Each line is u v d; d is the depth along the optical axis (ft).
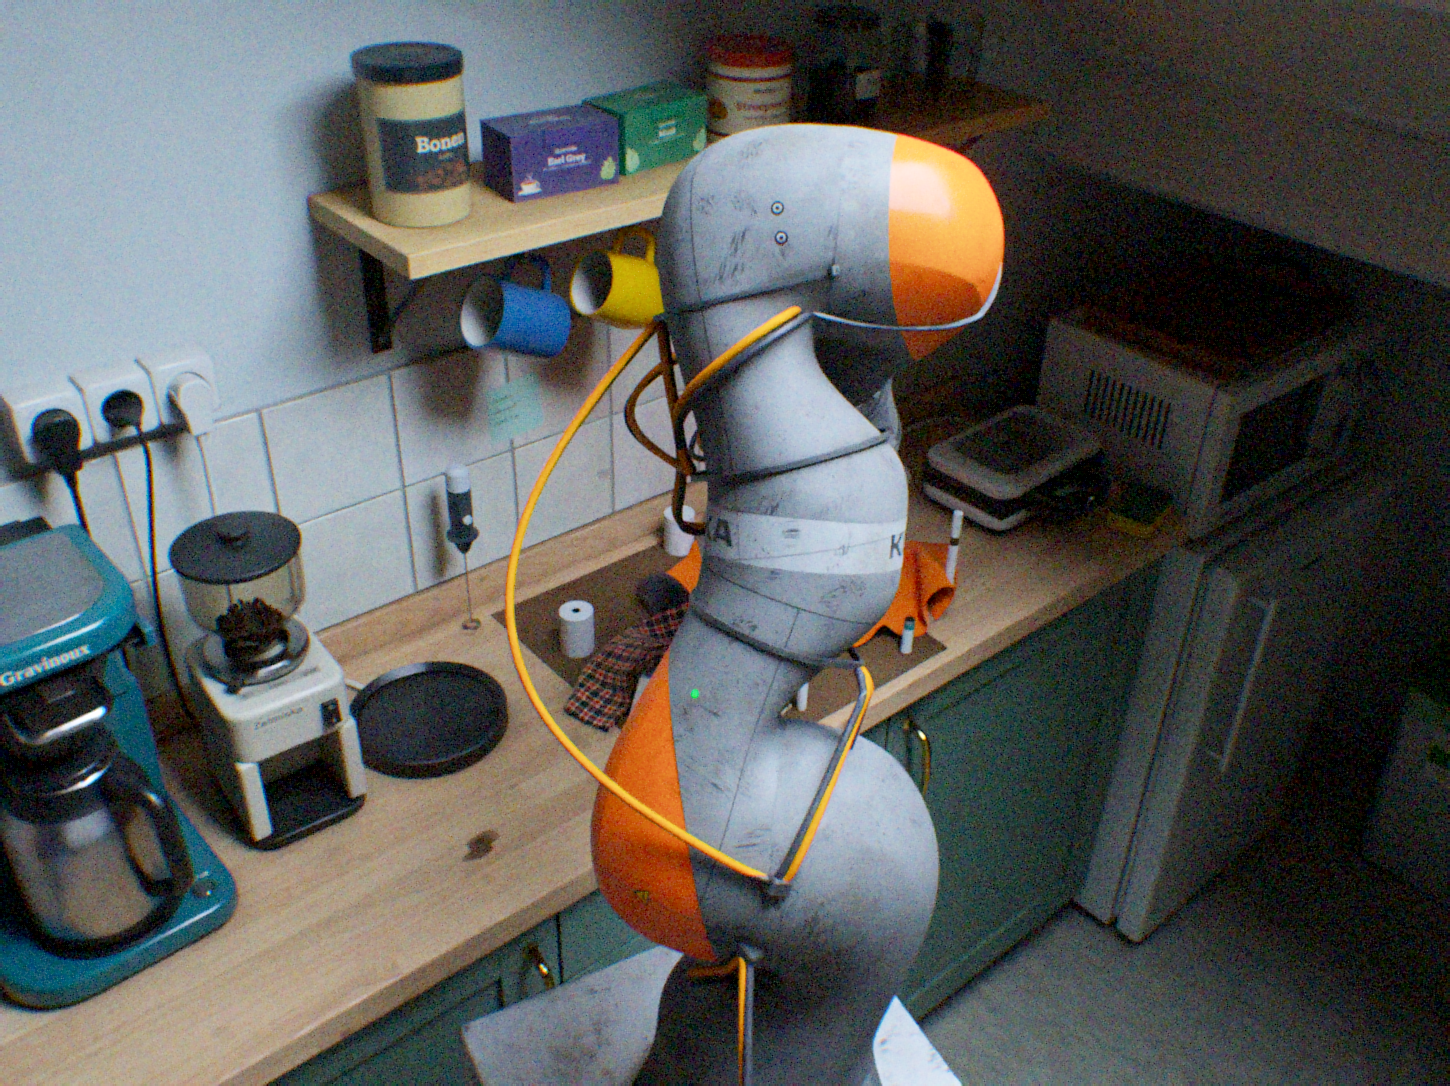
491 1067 3.888
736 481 2.798
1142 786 7.333
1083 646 6.477
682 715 2.852
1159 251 8.224
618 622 5.599
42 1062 3.776
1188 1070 7.251
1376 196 5.761
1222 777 7.495
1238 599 6.479
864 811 2.851
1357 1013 7.598
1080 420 6.877
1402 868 8.399
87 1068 3.764
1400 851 8.362
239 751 4.238
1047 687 6.410
